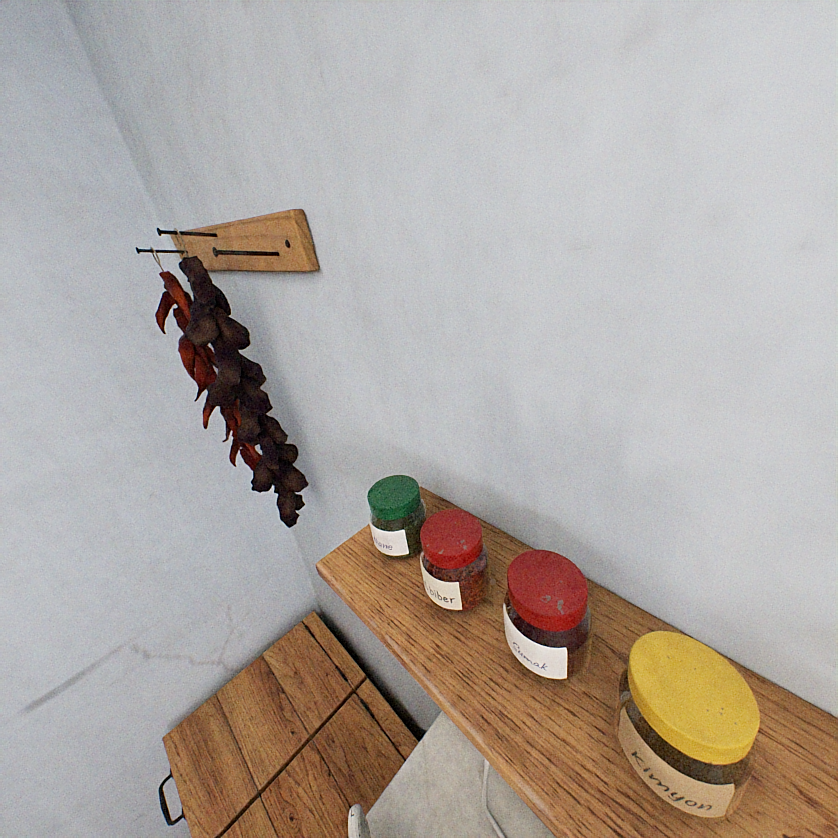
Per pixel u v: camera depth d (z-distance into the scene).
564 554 0.383
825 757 0.249
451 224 0.317
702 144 0.198
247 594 1.206
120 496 0.910
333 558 0.430
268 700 1.133
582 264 0.257
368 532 0.459
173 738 1.089
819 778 0.241
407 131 0.312
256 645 1.278
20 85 0.682
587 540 0.353
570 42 0.219
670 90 0.198
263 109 0.432
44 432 0.798
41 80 0.696
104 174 0.772
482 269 0.312
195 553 1.061
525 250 0.280
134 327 0.851
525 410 0.340
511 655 0.317
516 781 0.254
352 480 0.708
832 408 0.204
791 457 0.224
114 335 0.832
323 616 1.448
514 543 0.416
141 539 0.963
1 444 0.763
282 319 0.626
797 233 0.188
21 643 0.862
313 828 0.894
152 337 0.876
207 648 1.161
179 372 0.926
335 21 0.321
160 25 0.510
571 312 0.274
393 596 0.377
